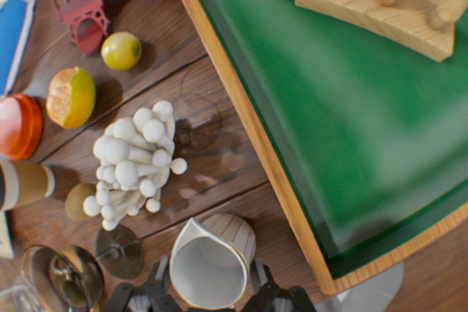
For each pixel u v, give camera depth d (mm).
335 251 247
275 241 273
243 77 259
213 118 281
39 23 318
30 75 318
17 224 320
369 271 207
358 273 209
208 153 281
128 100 297
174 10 288
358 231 244
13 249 322
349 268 218
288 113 254
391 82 241
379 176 242
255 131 220
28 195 253
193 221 188
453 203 211
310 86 251
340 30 247
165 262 195
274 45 256
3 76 303
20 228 319
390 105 241
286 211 217
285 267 271
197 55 284
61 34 310
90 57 302
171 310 133
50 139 310
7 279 327
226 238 196
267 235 274
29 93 317
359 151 245
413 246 202
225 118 279
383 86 242
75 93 242
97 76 300
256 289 187
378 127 243
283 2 255
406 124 239
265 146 219
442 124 233
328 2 224
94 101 276
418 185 237
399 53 239
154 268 191
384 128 242
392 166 241
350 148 246
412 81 238
